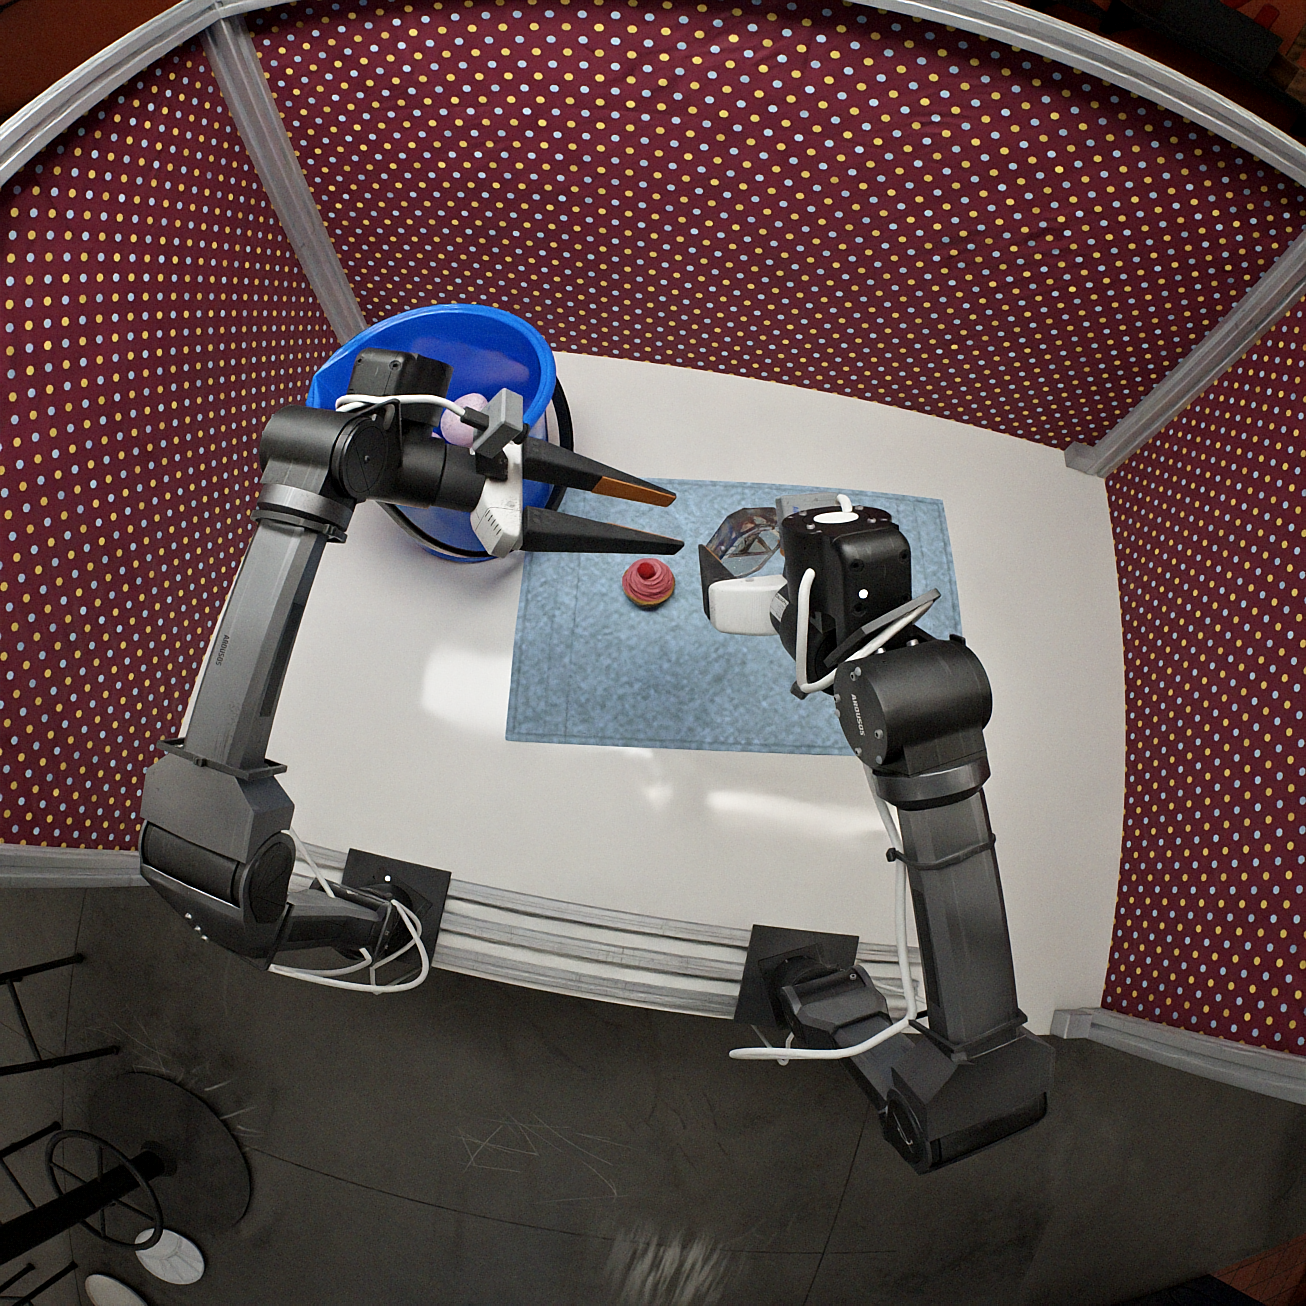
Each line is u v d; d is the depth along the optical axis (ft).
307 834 2.518
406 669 2.743
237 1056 4.242
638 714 2.689
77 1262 3.246
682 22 1.463
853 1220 3.914
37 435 1.555
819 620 1.148
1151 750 2.489
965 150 1.723
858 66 1.511
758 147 1.929
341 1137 4.080
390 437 1.266
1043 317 2.372
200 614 2.656
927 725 0.914
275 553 1.128
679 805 2.593
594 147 2.033
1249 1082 1.280
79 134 1.172
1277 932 1.526
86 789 2.063
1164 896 2.164
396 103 1.855
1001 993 0.921
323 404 2.179
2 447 1.431
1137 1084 4.186
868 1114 4.227
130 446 1.992
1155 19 1.811
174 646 2.512
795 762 2.652
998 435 3.199
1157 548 2.643
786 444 3.125
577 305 2.928
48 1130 3.655
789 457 3.101
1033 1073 0.920
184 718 2.651
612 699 2.706
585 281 2.763
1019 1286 3.550
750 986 2.297
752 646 2.786
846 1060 1.533
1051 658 2.811
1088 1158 3.981
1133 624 2.776
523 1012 4.477
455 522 2.472
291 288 2.631
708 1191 4.028
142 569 2.223
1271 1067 1.225
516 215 2.412
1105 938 2.410
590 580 2.865
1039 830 2.566
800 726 2.684
